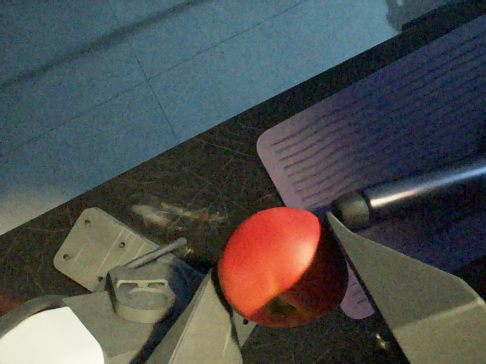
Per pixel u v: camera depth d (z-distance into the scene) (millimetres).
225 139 283
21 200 1094
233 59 1083
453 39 277
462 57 277
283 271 119
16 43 1094
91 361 122
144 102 1087
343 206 226
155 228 284
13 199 1094
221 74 1083
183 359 106
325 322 281
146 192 284
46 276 285
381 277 82
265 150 279
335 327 281
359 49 1076
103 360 125
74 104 1091
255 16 1082
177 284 248
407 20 1074
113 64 1089
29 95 1094
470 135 277
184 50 1085
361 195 229
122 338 137
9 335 131
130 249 273
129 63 1088
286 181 279
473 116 276
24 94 1094
